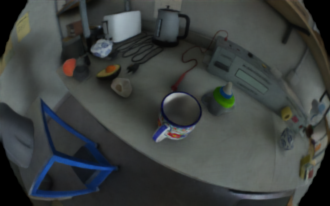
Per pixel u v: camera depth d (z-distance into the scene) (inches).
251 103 14.78
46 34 18.18
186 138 10.19
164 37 20.60
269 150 9.27
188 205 26.58
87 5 27.83
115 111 11.02
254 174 7.38
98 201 21.88
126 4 23.45
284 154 8.30
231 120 12.12
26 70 14.04
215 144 9.98
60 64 35.50
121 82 11.25
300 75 10.93
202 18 20.65
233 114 12.77
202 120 11.70
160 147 9.35
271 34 12.64
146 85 13.99
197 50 23.52
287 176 5.11
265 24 12.13
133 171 34.02
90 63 15.20
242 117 12.63
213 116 12.21
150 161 37.65
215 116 12.24
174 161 8.64
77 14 28.61
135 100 12.29
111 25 17.46
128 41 22.72
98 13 30.62
